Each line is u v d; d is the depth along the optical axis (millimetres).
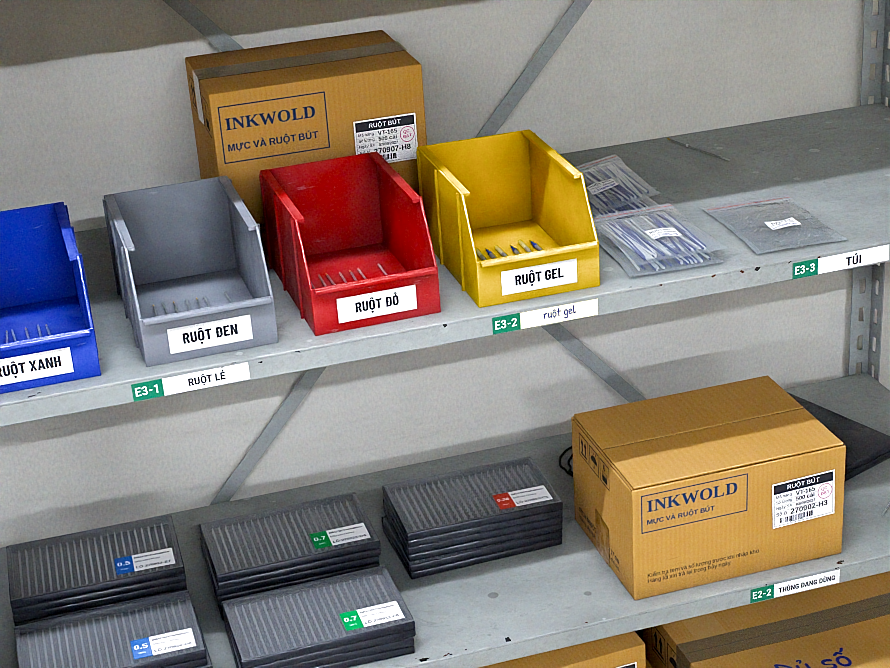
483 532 2260
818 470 2178
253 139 2058
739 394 2315
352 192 2089
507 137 2113
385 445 2550
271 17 2239
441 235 2043
